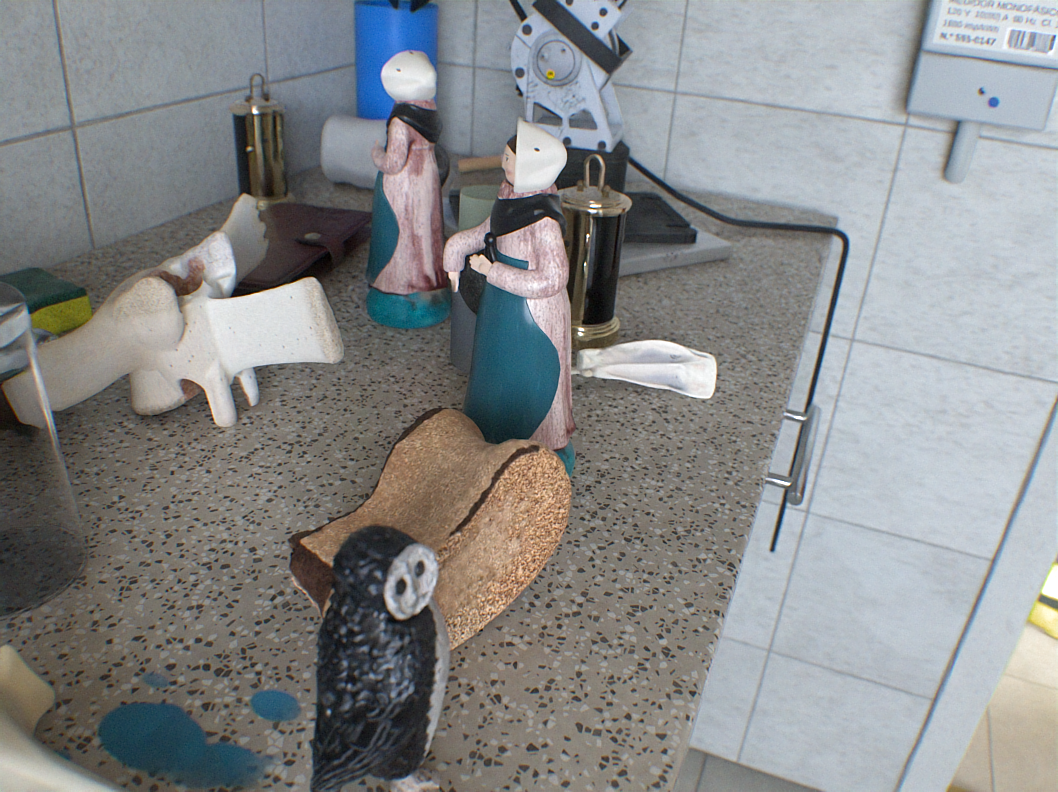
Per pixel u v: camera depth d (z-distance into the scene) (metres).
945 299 0.956
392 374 0.550
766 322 0.662
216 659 0.334
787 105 0.933
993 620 1.084
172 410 0.495
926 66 0.822
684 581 0.392
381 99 0.930
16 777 0.260
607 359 0.547
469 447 0.359
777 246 0.827
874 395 1.034
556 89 0.717
